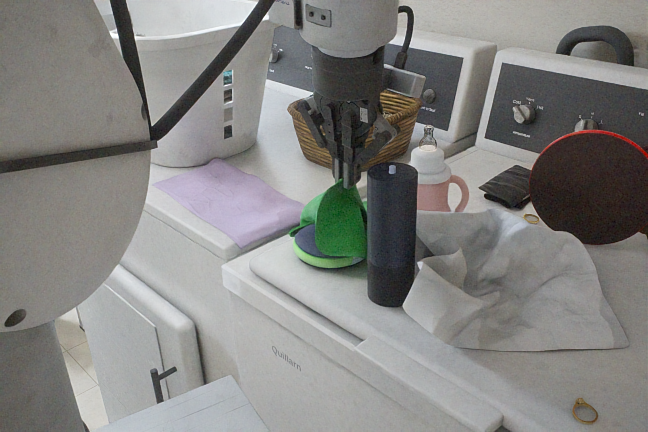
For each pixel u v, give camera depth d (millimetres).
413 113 1107
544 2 1155
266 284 798
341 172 750
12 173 211
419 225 706
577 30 1093
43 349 332
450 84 1179
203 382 1089
